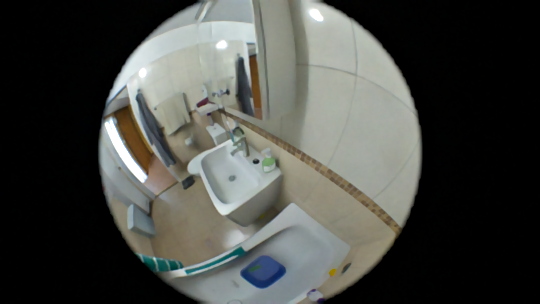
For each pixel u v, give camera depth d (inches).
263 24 4.10
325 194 16.08
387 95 2.82
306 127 13.61
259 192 21.17
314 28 3.96
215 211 46.57
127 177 24.50
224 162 34.80
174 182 60.20
